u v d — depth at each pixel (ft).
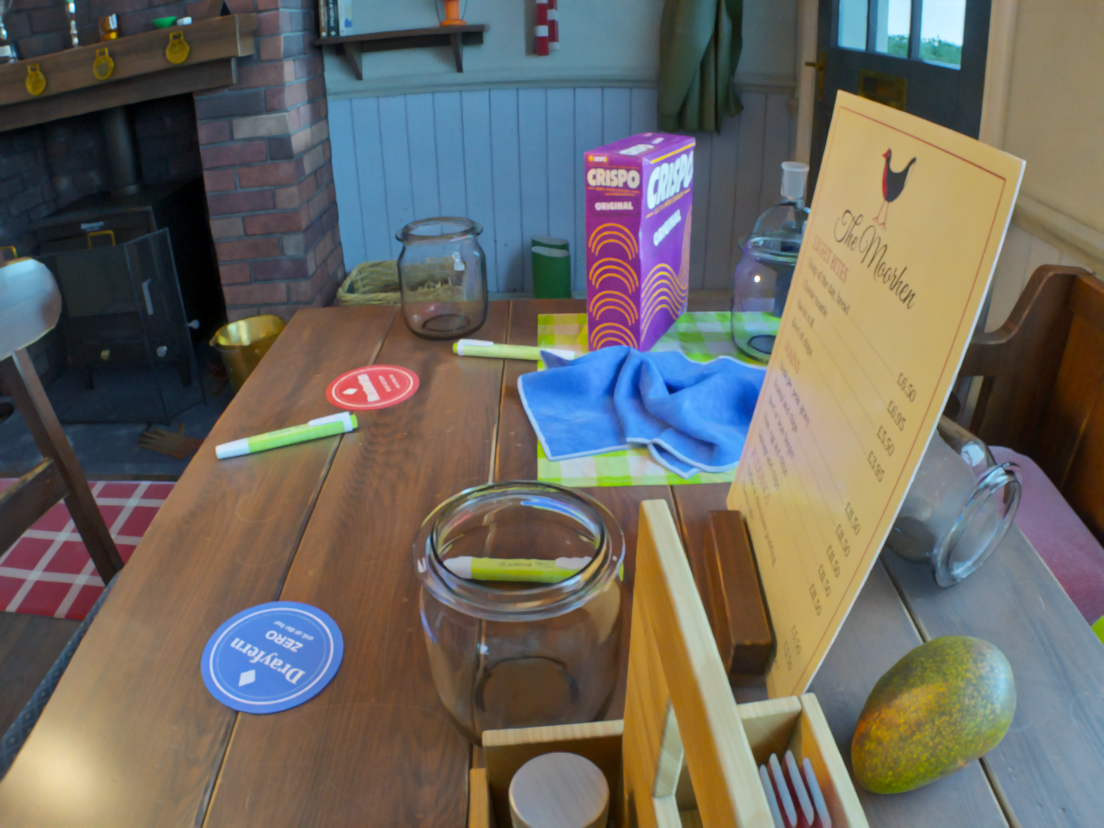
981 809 0.980
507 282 8.654
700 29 6.827
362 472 1.931
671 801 0.692
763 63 7.394
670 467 1.915
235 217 6.679
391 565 1.606
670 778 0.677
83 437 6.692
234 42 5.397
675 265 2.573
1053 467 3.312
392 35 6.612
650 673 0.683
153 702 1.218
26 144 6.933
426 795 1.092
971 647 1.008
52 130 7.218
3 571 4.845
